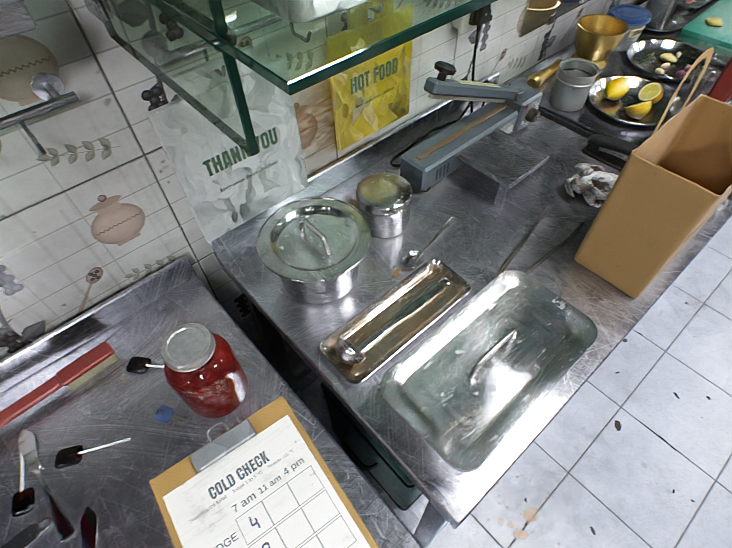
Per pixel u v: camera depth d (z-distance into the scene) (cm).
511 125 110.0
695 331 178.1
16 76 54.8
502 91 102.1
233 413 73.4
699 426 155.2
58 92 58.4
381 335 78.6
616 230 78.1
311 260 77.2
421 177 97.4
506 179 95.0
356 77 81.7
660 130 73.7
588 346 66.3
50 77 56.8
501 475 65.1
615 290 84.7
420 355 65.8
